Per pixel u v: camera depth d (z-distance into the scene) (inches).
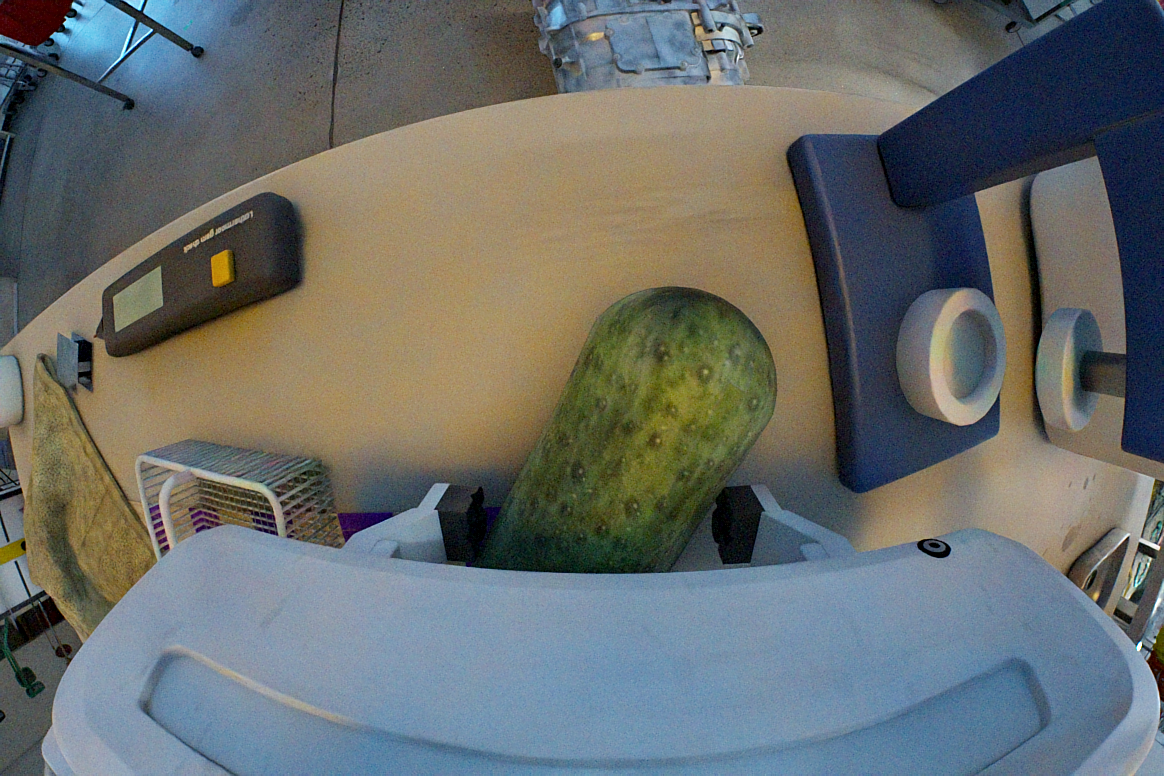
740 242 5.36
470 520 4.37
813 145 4.57
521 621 2.39
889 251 4.66
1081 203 3.28
